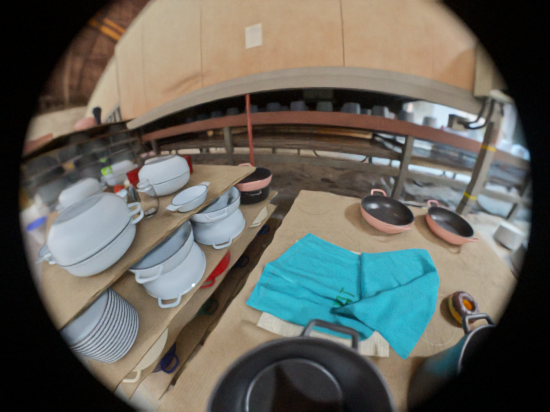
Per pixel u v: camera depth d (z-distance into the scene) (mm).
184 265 362
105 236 194
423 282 285
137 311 258
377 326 217
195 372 165
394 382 120
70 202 334
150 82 1382
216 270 489
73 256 134
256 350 140
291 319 273
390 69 661
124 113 1905
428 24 373
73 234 139
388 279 340
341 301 300
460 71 423
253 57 938
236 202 536
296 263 433
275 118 1471
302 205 743
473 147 759
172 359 274
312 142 1589
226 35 886
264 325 272
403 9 392
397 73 650
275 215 1303
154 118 1616
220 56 1002
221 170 810
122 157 941
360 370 113
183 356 295
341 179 2159
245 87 1072
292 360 200
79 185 375
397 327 218
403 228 421
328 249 474
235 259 572
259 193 716
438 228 426
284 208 1398
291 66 895
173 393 117
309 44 770
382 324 215
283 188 1783
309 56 818
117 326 161
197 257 409
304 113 1348
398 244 457
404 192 1720
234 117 1621
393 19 464
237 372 123
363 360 113
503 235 369
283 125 2960
